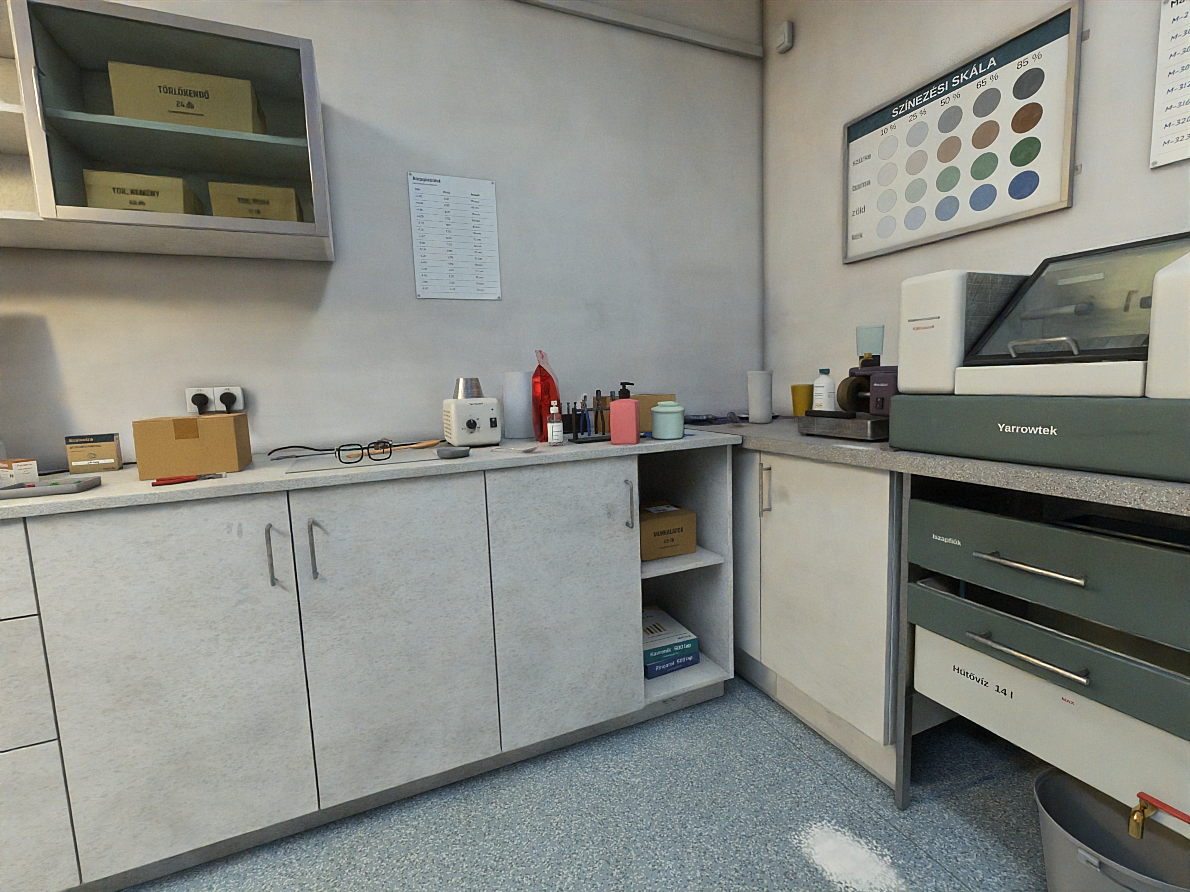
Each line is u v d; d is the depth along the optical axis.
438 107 1.831
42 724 1.070
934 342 1.172
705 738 1.626
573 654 1.524
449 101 1.843
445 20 1.816
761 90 2.340
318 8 1.670
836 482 1.416
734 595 1.858
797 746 1.576
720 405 2.397
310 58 1.394
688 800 1.392
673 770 1.500
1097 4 1.304
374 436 1.840
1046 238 1.436
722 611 1.787
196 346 1.621
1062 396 0.969
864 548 1.351
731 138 2.301
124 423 1.568
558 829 1.318
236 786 1.215
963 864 1.184
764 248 2.410
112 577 1.094
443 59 1.824
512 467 1.407
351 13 1.706
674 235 2.232
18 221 1.231
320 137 1.433
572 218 2.052
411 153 1.810
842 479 1.397
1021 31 1.432
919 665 1.270
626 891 1.152
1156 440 0.841
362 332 1.797
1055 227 1.415
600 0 2.022
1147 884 0.885
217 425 1.299
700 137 2.241
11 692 1.047
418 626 1.346
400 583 1.319
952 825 1.285
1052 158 1.400
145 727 1.138
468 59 1.856
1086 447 0.923
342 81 1.712
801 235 2.208
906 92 1.733
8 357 1.458
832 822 1.307
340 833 1.332
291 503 1.210
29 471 1.242
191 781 1.180
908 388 1.237
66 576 1.065
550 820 1.346
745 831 1.291
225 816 1.212
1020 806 1.332
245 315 1.663
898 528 1.297
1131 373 0.877
